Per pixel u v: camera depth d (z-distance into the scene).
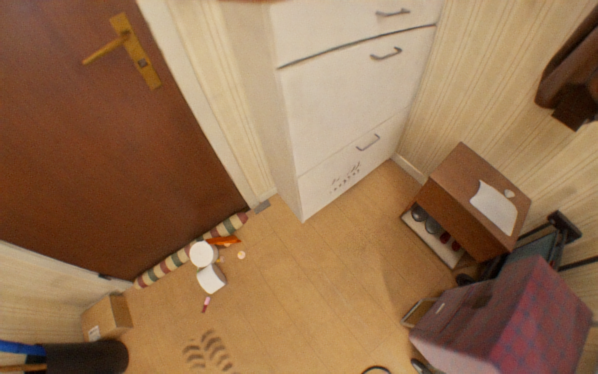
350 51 0.466
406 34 0.533
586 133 0.325
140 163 0.621
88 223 0.601
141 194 0.700
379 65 0.570
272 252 1.073
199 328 0.860
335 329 0.817
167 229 0.918
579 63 0.221
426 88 0.834
